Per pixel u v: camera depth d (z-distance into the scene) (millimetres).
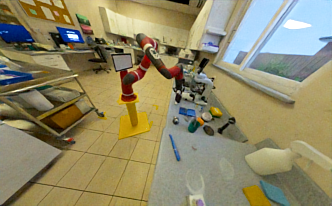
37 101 742
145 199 769
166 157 355
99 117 1410
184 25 3758
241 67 785
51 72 840
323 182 278
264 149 344
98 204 703
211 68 1321
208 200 272
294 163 337
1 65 673
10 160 574
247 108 594
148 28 3724
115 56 668
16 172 609
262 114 494
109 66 3668
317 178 290
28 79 672
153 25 3640
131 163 971
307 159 316
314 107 323
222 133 666
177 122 629
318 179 287
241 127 611
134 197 767
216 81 1091
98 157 963
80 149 996
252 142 517
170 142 413
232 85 787
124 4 3536
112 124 1346
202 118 745
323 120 300
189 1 2622
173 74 598
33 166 687
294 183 323
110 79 2649
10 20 2510
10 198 654
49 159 780
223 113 805
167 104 2072
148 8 3536
